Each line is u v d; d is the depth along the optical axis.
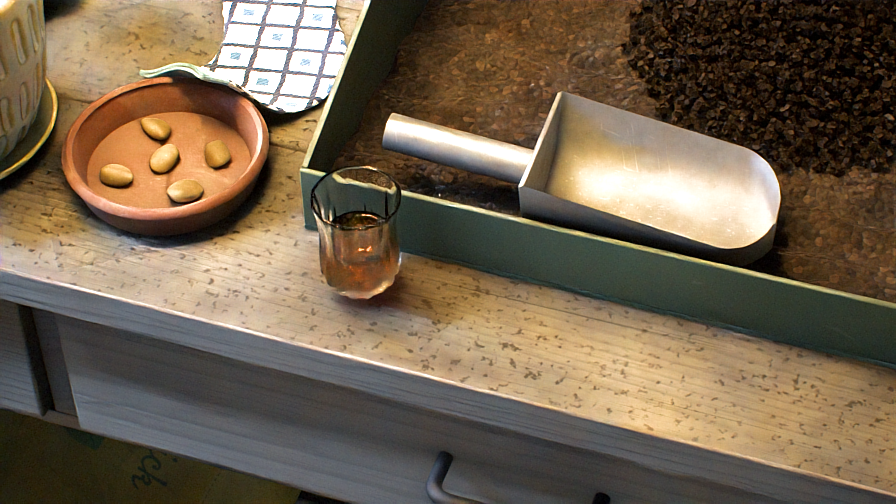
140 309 1.220
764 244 1.186
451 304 1.211
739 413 1.149
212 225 1.262
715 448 1.132
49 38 1.392
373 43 1.294
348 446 1.279
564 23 1.368
